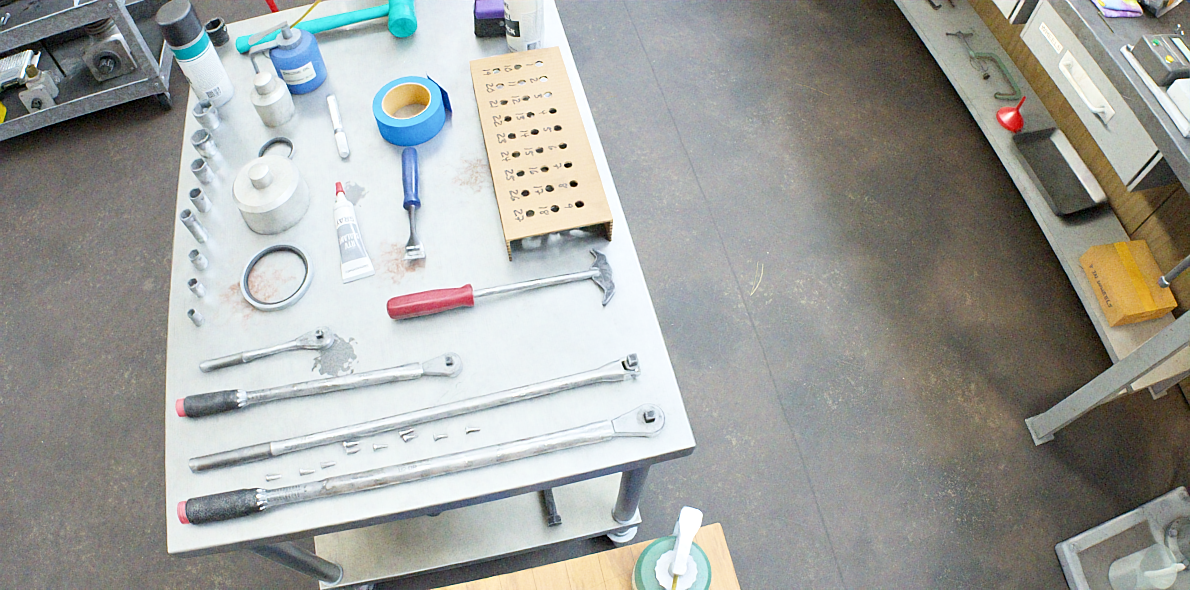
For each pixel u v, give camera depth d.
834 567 1.655
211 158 1.118
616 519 1.408
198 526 0.841
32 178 2.179
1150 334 1.716
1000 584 1.625
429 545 1.380
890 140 2.286
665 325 1.952
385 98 1.118
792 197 2.162
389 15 1.221
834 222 2.123
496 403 0.917
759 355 1.915
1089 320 1.984
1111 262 1.740
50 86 2.134
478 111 1.147
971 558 1.659
